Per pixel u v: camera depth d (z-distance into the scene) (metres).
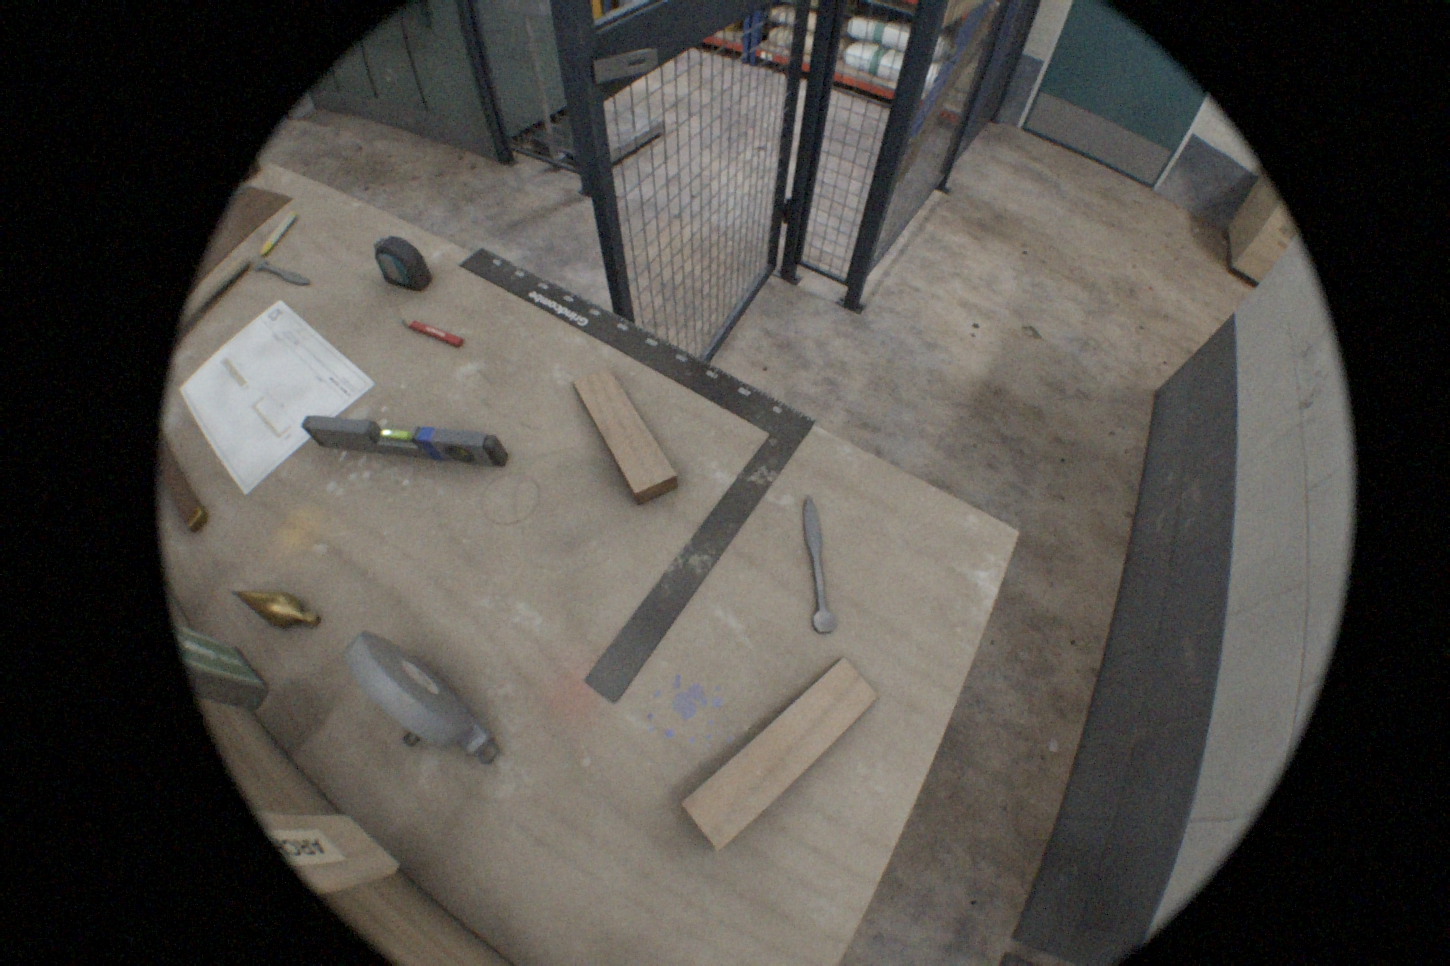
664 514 0.581
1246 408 1.270
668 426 0.639
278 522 0.537
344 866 0.258
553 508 0.574
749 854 0.428
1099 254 2.376
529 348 0.684
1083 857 1.013
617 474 0.601
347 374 0.643
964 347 1.960
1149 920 0.720
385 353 0.665
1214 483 1.278
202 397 0.609
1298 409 1.034
